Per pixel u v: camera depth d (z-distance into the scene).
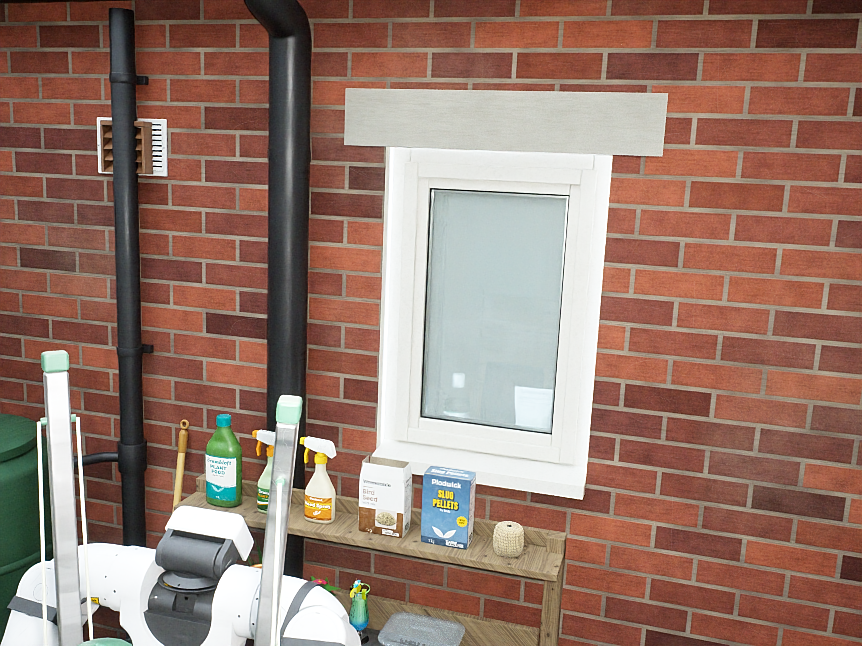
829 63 1.843
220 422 2.172
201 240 2.382
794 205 1.912
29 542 2.270
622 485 2.140
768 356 1.983
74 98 2.428
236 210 2.333
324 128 2.216
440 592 2.345
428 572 2.345
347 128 2.191
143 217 2.426
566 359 2.188
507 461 2.254
